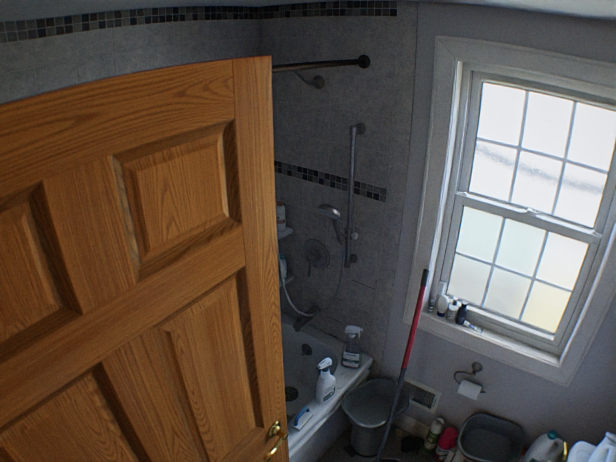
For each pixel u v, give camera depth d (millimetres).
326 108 1723
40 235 473
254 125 772
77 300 536
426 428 2069
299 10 1604
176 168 649
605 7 737
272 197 886
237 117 726
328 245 2024
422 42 1350
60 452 548
